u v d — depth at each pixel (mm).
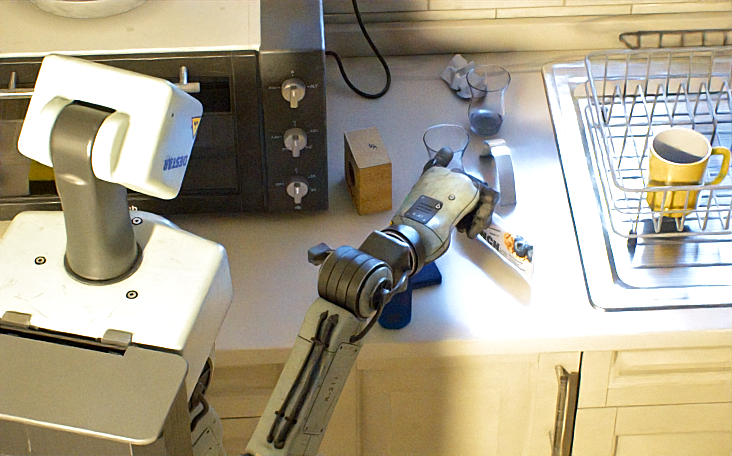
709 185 2251
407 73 2605
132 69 2175
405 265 2057
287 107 2231
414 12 2614
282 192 2326
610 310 2235
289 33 2197
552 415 2363
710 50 2470
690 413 2375
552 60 2628
